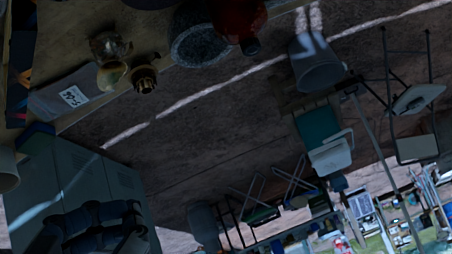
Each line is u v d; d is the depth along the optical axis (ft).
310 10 6.047
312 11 6.093
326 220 13.614
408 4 6.772
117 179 7.598
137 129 7.393
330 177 13.779
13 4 1.149
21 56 1.282
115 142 7.435
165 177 10.313
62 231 0.804
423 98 8.016
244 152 11.055
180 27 1.944
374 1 6.369
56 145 5.738
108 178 7.238
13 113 1.570
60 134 6.173
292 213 21.688
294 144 11.992
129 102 6.400
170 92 6.728
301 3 2.475
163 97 6.775
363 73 9.094
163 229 14.743
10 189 2.538
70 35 1.808
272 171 13.670
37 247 0.574
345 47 7.647
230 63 6.687
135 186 8.328
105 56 1.884
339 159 8.117
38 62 1.853
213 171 11.436
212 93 7.416
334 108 8.107
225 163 11.244
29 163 5.697
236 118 8.889
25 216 5.650
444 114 13.766
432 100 8.582
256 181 14.014
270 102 8.810
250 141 10.493
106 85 2.007
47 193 5.628
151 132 7.772
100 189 6.816
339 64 7.008
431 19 7.556
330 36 7.057
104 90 2.007
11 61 1.271
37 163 5.680
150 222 8.497
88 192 6.375
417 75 10.245
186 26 1.933
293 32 6.507
